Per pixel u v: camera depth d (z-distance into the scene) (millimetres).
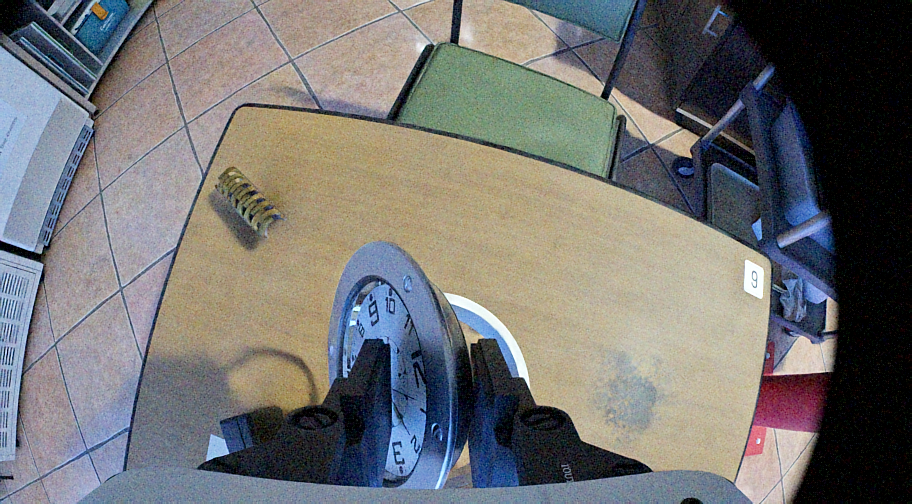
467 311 201
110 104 1476
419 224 424
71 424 1263
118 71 1514
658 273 378
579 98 677
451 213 421
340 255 432
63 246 1389
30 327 1369
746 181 829
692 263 372
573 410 374
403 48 1274
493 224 413
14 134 976
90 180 1414
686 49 859
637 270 382
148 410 441
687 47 849
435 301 104
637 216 390
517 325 395
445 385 98
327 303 426
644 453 352
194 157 1329
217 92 1364
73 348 1305
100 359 1274
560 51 1193
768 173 534
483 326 202
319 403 413
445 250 417
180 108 1385
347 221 436
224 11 1455
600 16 522
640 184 1086
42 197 1227
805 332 739
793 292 772
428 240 421
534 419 78
